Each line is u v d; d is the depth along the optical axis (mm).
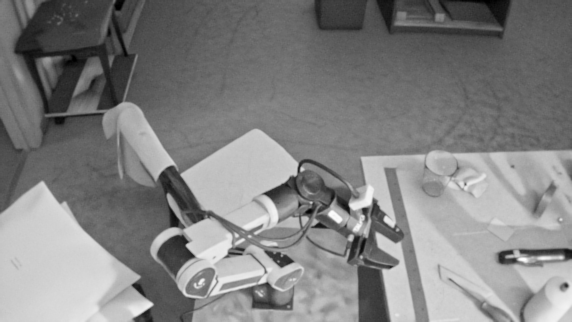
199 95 2719
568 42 3194
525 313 959
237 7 3360
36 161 2399
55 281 1135
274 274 922
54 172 2348
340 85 2771
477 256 1090
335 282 1097
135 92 2749
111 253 2039
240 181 1663
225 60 2934
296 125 2554
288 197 828
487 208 1183
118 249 2054
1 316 1055
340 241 1171
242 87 2761
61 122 2558
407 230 1143
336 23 3118
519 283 1036
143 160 1207
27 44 2118
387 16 3158
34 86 2411
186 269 705
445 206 1190
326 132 2519
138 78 2836
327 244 1166
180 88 2763
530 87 2801
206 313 1046
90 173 2343
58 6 2303
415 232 1140
